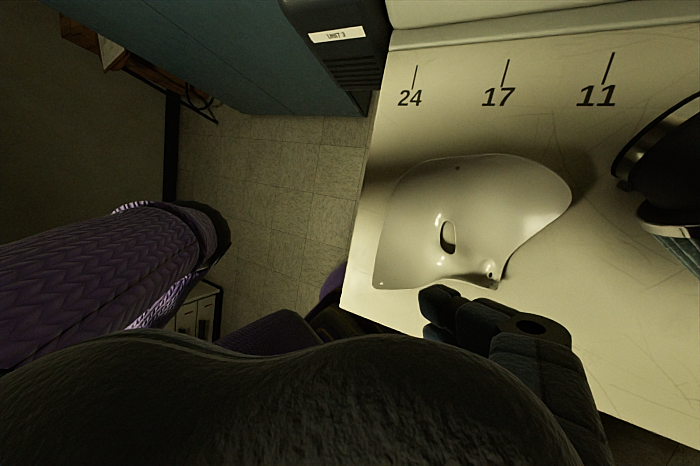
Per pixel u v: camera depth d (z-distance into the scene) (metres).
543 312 0.213
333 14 0.217
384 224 0.254
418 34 0.236
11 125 1.149
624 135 0.181
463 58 0.222
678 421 0.183
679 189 0.134
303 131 1.351
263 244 1.566
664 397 0.185
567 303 0.206
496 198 0.212
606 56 0.182
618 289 0.191
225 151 1.638
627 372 0.193
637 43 0.174
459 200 0.227
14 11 1.085
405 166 0.254
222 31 0.682
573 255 0.201
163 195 1.847
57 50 1.222
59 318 0.085
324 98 1.008
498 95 0.213
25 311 0.077
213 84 1.083
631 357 0.191
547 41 0.195
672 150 0.132
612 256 0.190
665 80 0.170
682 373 0.180
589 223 0.195
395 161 0.258
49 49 1.198
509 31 0.205
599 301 0.196
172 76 1.432
